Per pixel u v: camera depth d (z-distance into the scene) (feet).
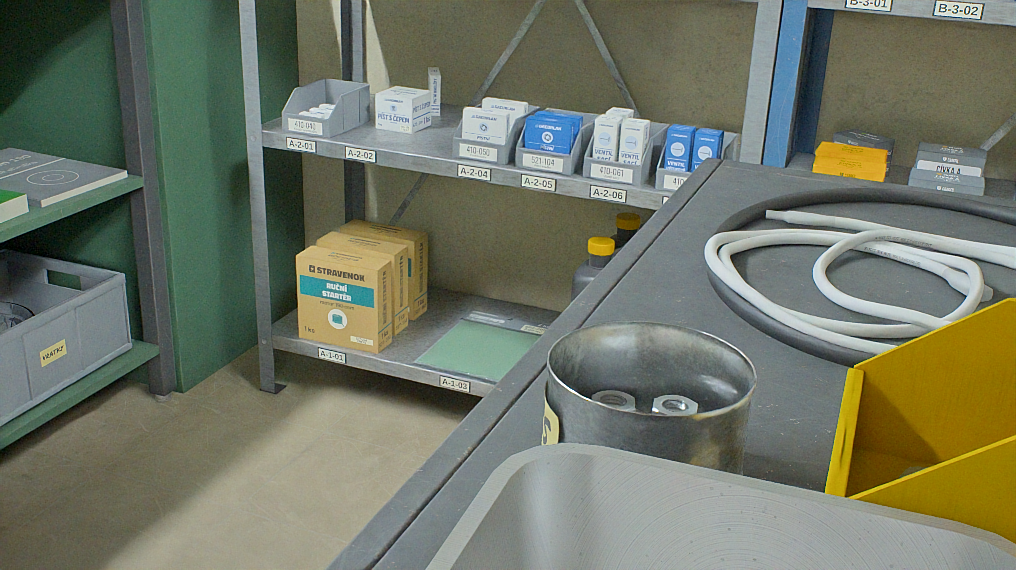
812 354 1.696
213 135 7.446
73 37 6.889
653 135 6.603
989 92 6.525
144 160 6.868
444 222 8.272
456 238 8.280
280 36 7.974
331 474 6.790
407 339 7.553
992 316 1.304
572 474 1.127
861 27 6.672
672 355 1.438
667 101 7.291
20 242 7.694
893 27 6.603
